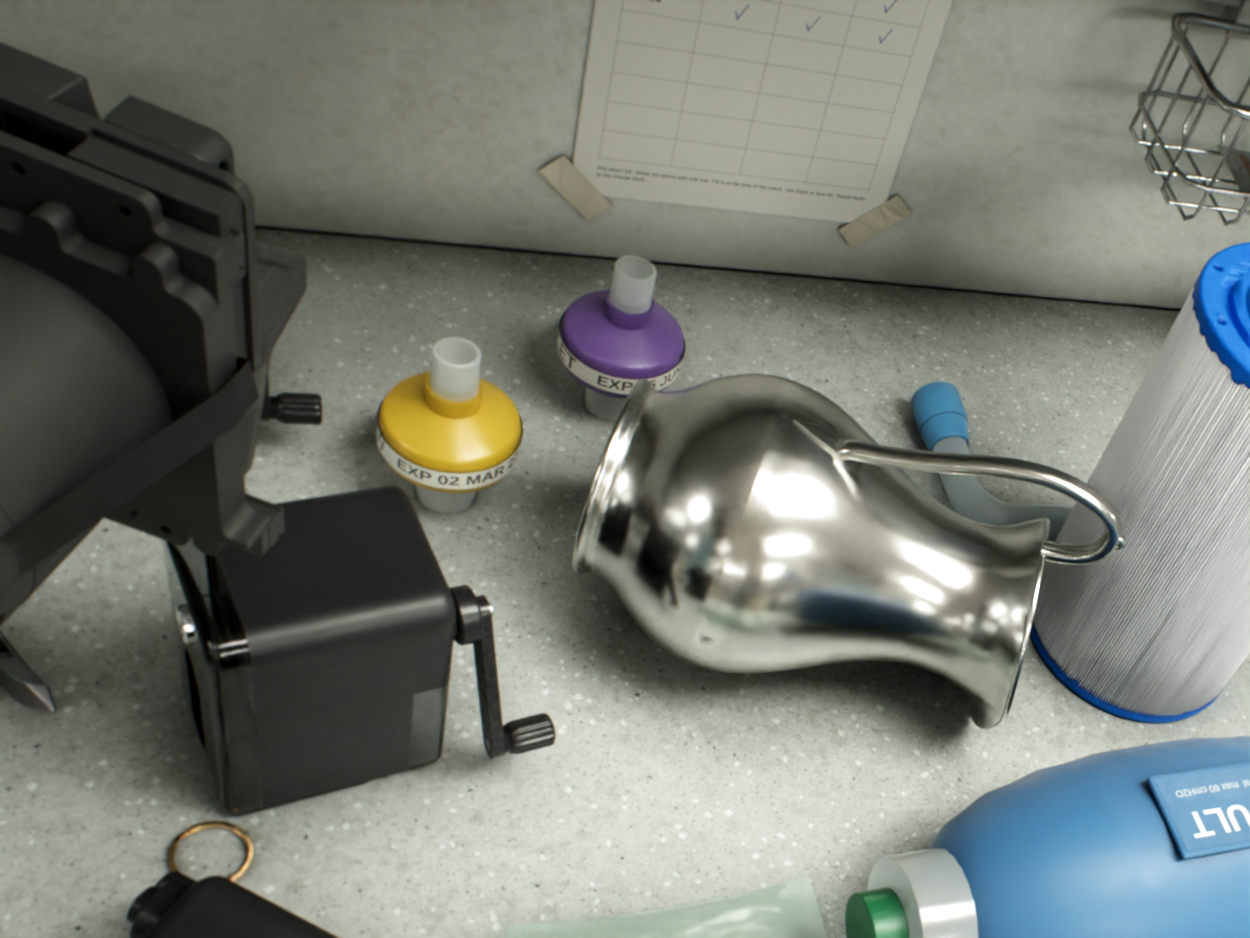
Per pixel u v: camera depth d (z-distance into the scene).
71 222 0.280
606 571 0.669
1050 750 0.774
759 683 0.736
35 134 0.286
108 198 0.276
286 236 0.811
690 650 0.666
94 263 0.282
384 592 0.558
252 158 0.776
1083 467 0.925
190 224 0.284
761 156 0.863
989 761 0.755
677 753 0.694
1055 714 0.791
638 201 0.865
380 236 0.836
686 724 0.706
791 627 0.657
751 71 0.816
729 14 0.786
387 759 0.622
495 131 0.803
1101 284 1.028
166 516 0.332
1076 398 0.965
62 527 0.279
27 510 0.272
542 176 0.834
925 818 0.720
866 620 0.673
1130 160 0.946
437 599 0.566
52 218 0.277
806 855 0.684
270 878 0.592
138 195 0.276
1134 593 0.742
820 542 0.645
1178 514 0.701
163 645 0.638
